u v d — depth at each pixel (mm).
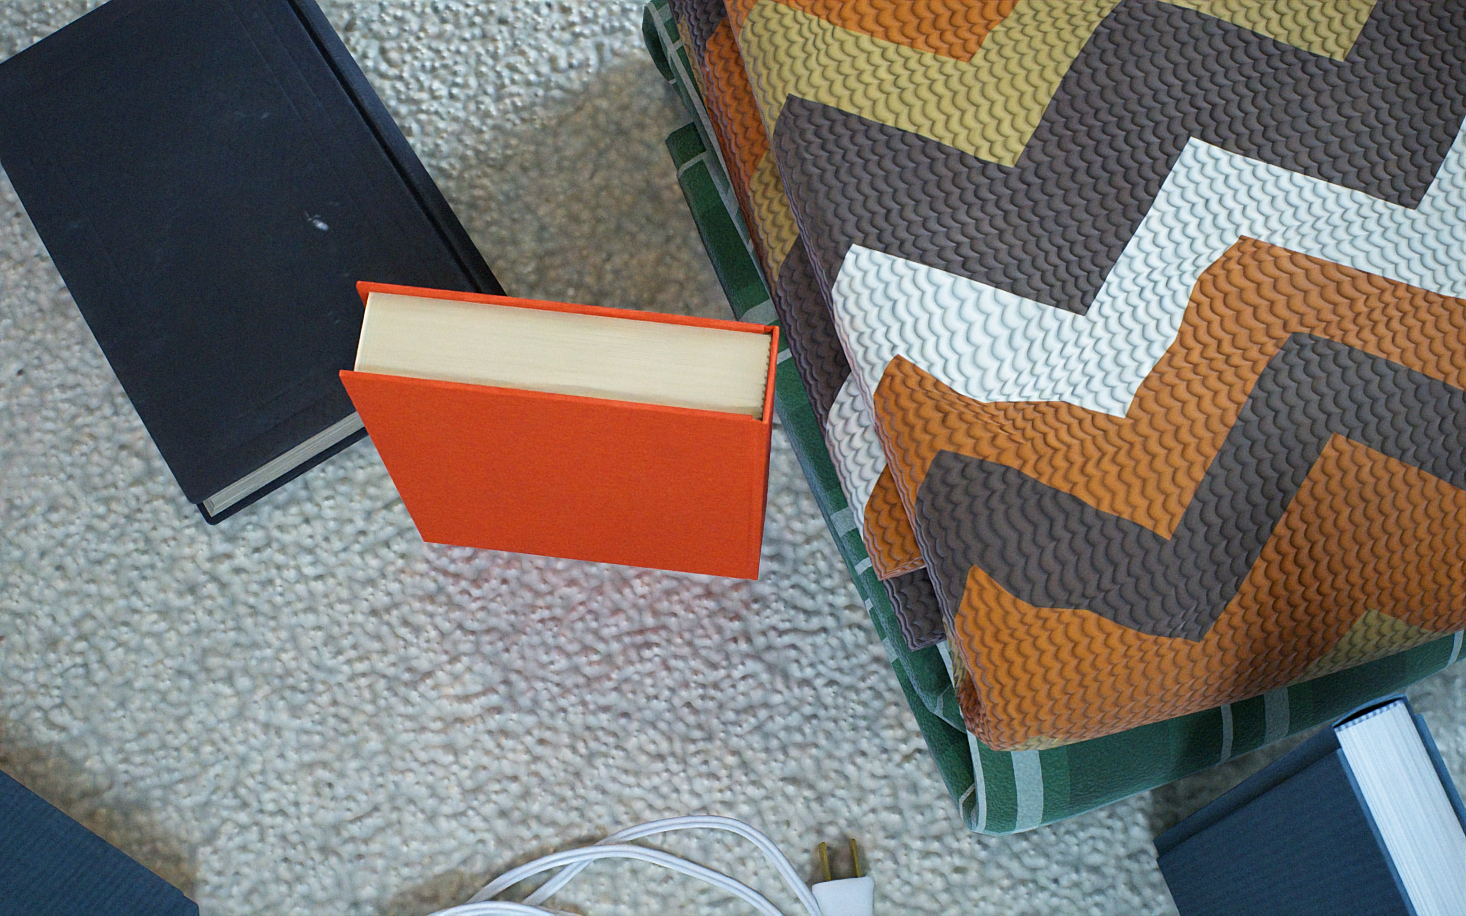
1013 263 705
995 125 720
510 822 835
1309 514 689
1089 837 835
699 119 847
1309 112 725
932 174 714
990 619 678
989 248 706
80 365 897
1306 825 630
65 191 884
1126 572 682
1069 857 832
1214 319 697
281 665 855
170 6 912
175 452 847
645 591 865
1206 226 711
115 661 854
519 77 938
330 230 878
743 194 778
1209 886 765
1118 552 681
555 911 820
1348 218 712
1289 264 705
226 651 856
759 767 841
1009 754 766
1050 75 724
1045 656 681
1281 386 687
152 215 880
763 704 850
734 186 804
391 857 833
